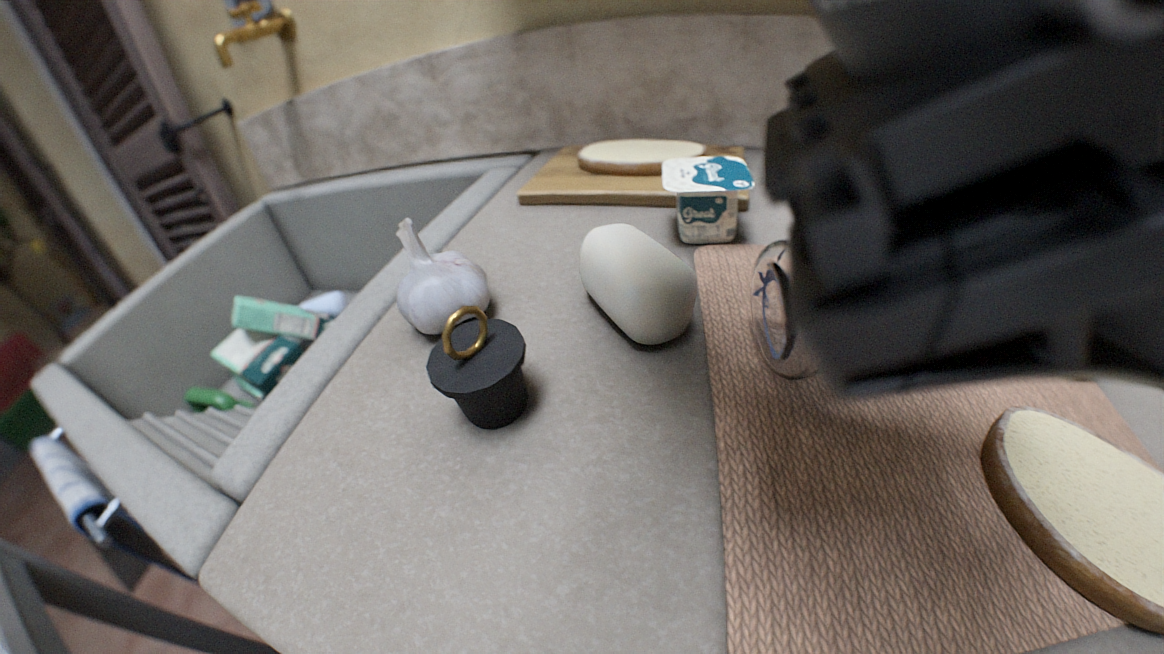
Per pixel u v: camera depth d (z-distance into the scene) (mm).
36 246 1088
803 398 177
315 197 603
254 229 622
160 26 470
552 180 388
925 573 108
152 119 539
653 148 391
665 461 168
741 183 251
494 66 453
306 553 144
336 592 131
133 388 416
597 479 165
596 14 405
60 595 139
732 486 150
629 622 120
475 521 155
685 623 117
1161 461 104
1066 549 86
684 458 167
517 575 137
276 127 575
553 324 244
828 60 78
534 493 163
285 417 209
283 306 552
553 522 152
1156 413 121
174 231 762
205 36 481
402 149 564
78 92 500
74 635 627
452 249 336
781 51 368
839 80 61
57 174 918
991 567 101
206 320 542
